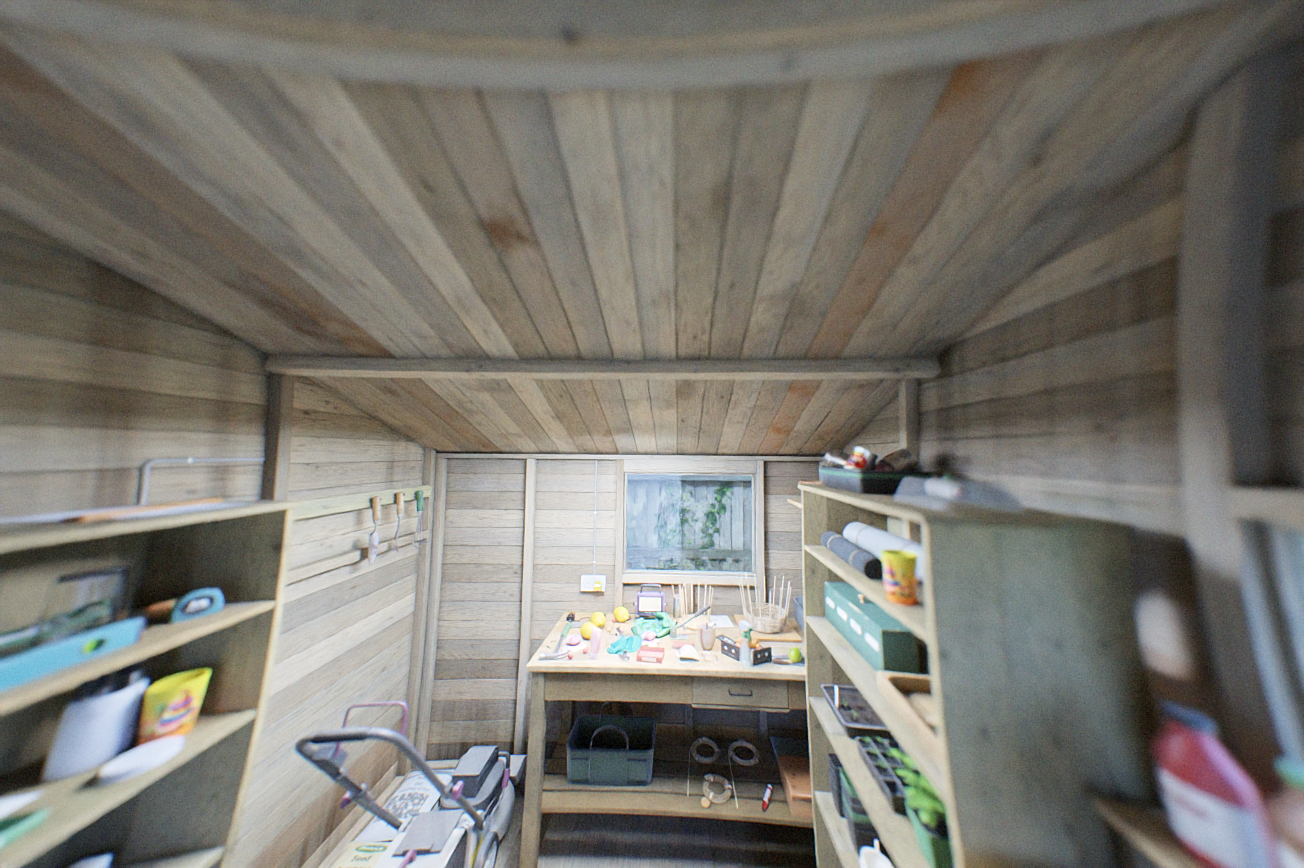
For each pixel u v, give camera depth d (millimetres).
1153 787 841
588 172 880
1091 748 846
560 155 855
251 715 1185
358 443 1940
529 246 1057
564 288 1187
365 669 2035
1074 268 1017
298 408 1665
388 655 2175
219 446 1424
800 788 1825
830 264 1089
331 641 1843
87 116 892
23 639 1032
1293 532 720
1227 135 776
